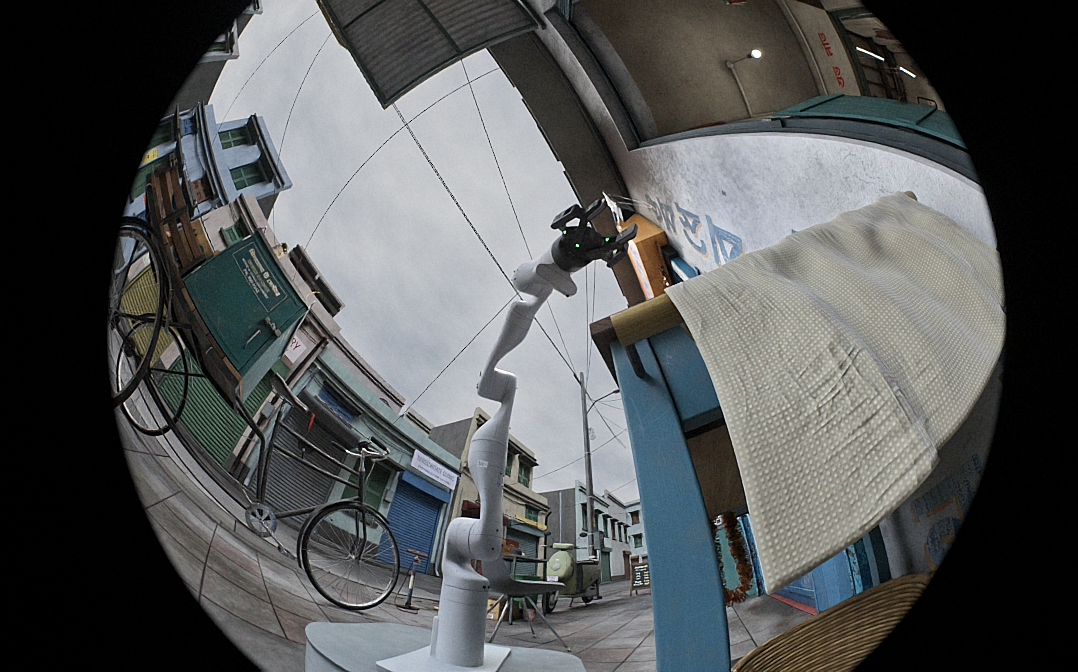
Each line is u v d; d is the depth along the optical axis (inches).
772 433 2.44
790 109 26.66
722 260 34.51
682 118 57.05
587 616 64.40
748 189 19.21
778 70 34.44
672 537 3.77
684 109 54.96
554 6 26.53
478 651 7.31
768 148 12.86
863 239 3.05
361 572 61.60
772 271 4.43
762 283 4.24
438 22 27.50
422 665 4.35
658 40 40.07
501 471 19.98
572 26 31.57
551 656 9.78
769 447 2.34
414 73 36.34
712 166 23.49
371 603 24.53
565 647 26.64
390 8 18.95
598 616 62.41
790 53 26.16
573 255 17.56
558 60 49.98
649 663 15.45
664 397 6.57
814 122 7.83
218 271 15.56
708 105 52.41
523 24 33.71
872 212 3.24
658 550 3.69
